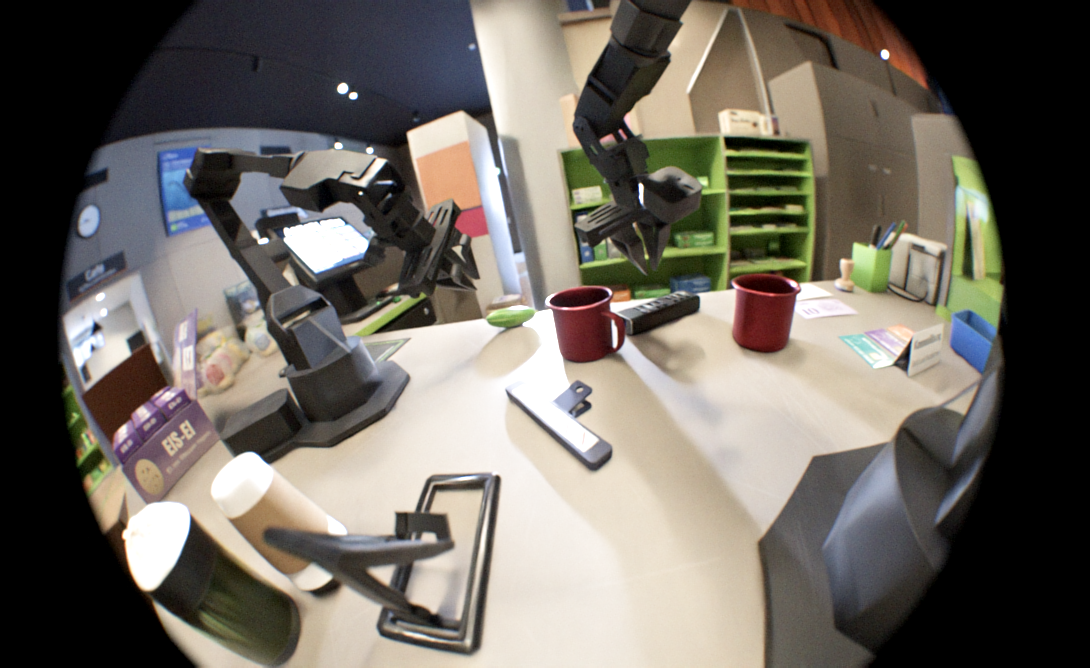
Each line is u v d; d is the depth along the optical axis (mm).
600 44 1581
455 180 1963
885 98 588
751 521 129
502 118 2000
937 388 108
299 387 290
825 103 870
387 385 376
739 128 1204
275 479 123
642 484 184
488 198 2166
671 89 1544
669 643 83
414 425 301
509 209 8389
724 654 65
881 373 176
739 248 1770
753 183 1546
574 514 175
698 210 1723
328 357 324
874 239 316
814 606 57
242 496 96
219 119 2166
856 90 703
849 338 247
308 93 3104
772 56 1162
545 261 2394
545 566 143
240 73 1625
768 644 56
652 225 325
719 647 70
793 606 65
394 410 336
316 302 353
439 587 135
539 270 2484
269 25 1197
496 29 1560
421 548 105
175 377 335
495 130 7357
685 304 409
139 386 265
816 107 932
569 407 265
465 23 2827
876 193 986
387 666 81
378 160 244
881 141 790
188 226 2256
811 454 150
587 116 240
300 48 1945
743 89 1437
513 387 318
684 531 142
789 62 1131
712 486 164
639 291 1807
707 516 145
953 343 116
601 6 1516
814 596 62
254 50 1421
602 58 180
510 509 187
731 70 1387
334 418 310
